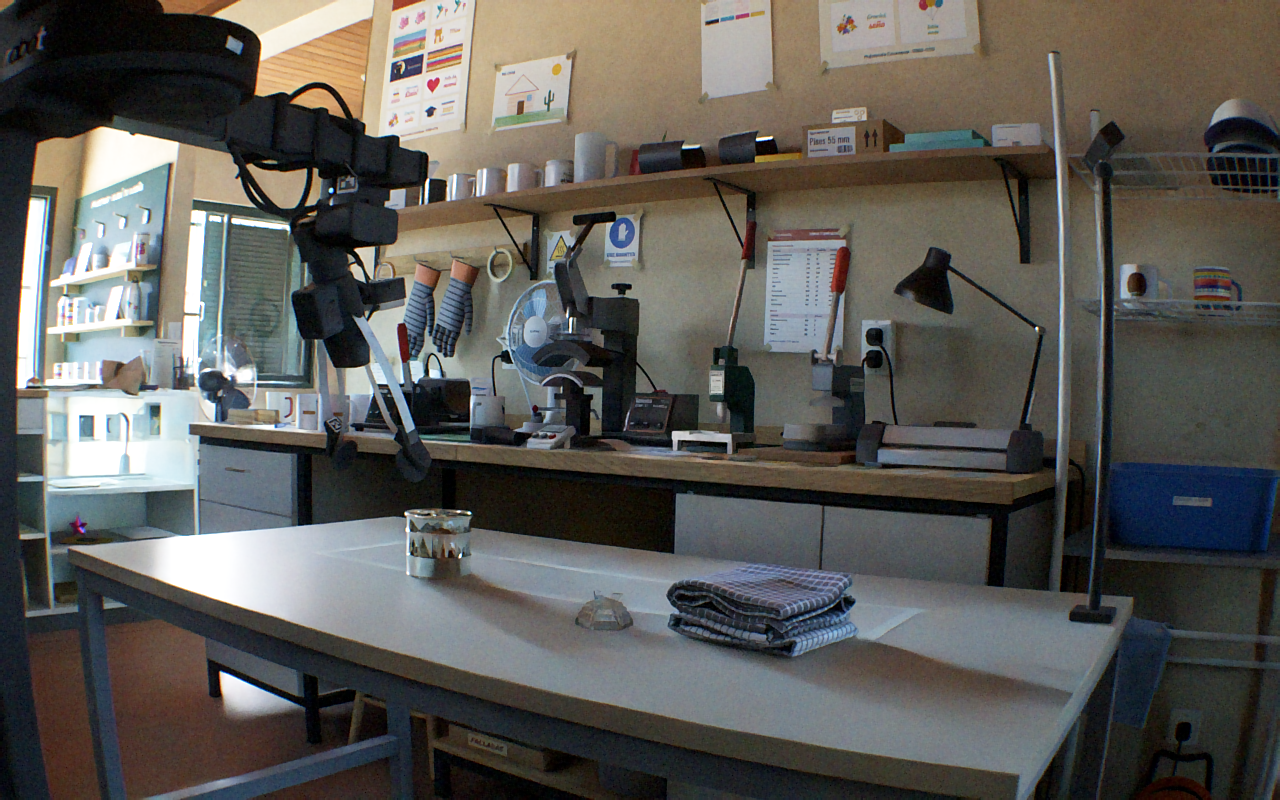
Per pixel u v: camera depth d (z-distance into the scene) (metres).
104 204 4.707
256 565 1.516
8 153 0.610
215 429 2.833
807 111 2.470
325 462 2.724
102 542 3.706
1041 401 2.162
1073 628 1.221
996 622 1.273
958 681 0.998
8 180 0.614
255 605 1.236
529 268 2.941
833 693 0.966
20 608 0.642
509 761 2.251
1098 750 1.387
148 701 2.816
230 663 2.850
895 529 1.702
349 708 3.008
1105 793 2.051
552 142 2.927
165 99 0.620
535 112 2.961
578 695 0.947
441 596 1.379
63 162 4.895
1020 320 2.186
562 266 2.343
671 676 1.025
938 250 2.138
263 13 3.788
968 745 0.799
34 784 0.637
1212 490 1.599
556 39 2.921
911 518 1.686
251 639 1.227
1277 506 1.847
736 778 0.863
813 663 1.082
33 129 0.629
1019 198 2.169
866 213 2.391
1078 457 2.098
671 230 2.701
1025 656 1.090
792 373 2.510
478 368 3.092
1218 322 1.872
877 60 2.356
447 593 1.402
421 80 3.246
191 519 4.023
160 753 2.400
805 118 2.474
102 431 4.700
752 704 0.931
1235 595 1.899
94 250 4.762
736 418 2.321
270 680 2.725
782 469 1.809
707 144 2.635
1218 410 1.928
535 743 0.979
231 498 2.808
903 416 2.350
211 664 2.951
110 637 3.495
